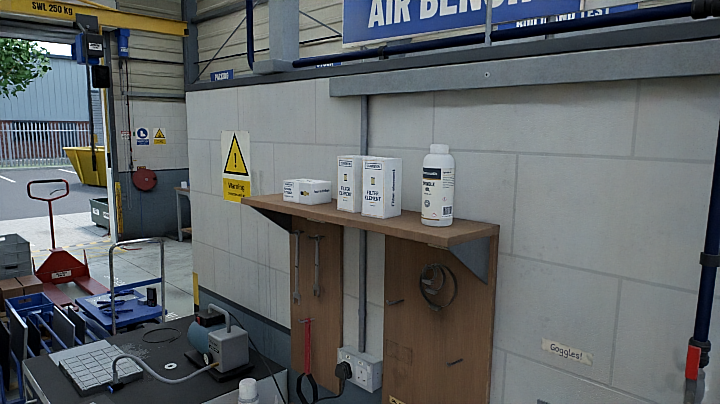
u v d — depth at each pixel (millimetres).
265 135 1731
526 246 1068
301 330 1660
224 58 7628
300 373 1690
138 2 7737
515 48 1037
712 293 780
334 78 1393
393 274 1330
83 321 3780
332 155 1489
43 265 5607
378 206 1172
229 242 1989
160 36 8015
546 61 958
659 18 884
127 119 7804
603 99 926
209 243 2113
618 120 911
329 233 1504
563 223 1005
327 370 1581
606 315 962
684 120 837
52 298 5125
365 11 1388
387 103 1311
